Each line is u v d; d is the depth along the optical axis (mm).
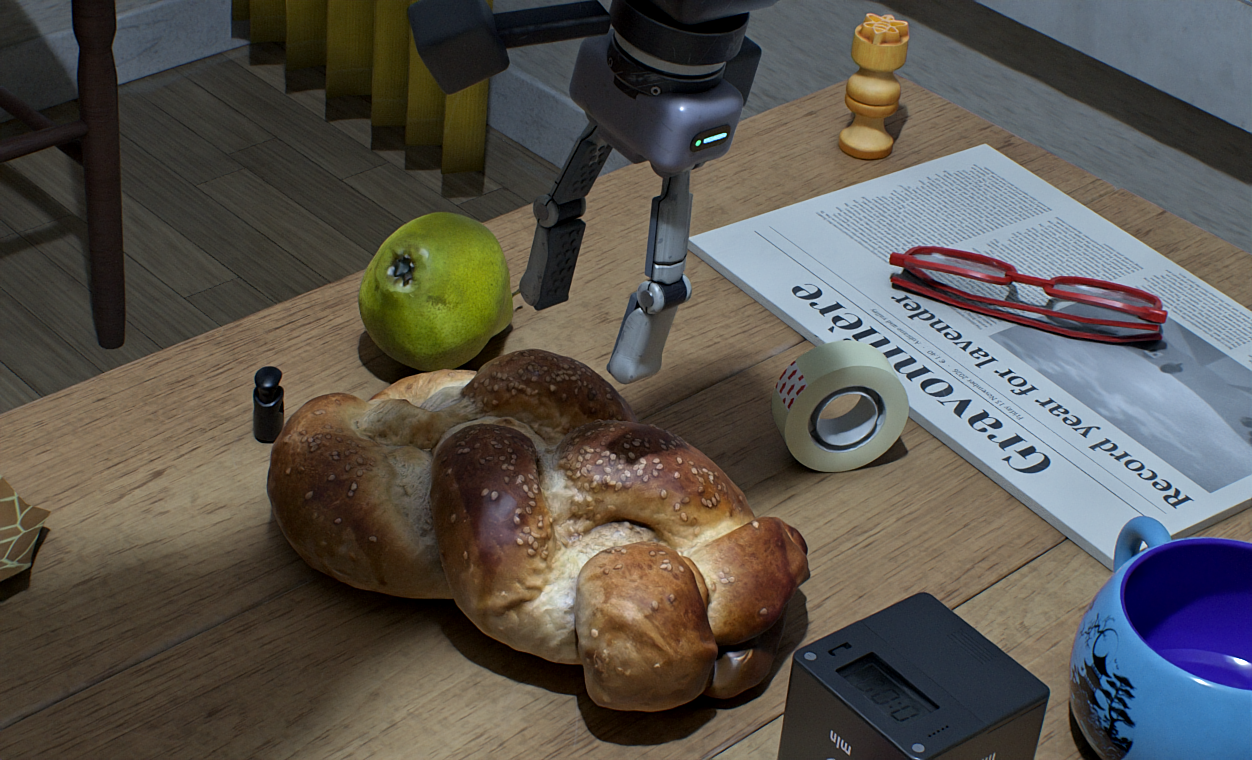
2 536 932
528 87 2720
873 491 1002
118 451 986
